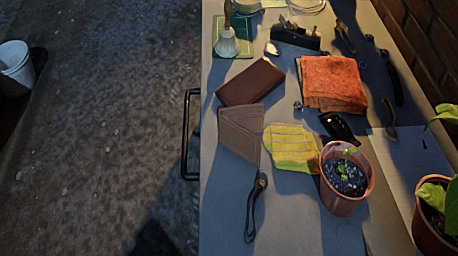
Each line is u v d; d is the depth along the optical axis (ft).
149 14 7.439
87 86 6.027
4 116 5.627
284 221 2.208
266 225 2.195
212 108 2.867
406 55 3.688
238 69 3.173
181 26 7.109
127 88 5.960
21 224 4.395
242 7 3.656
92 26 7.215
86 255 4.111
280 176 2.424
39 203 4.580
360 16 3.657
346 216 2.201
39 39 6.978
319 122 2.731
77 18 7.430
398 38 3.839
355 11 3.721
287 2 3.847
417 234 2.037
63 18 7.449
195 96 5.779
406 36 3.668
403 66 3.125
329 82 2.876
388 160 2.479
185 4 7.651
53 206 4.545
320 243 2.109
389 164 2.457
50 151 5.133
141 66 6.327
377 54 3.246
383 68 3.116
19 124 5.503
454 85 2.960
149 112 5.578
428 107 2.795
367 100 2.868
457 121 1.938
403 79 3.016
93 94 5.892
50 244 4.213
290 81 3.046
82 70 6.308
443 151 2.514
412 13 3.575
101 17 7.425
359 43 3.362
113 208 4.497
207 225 2.208
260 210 2.263
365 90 2.944
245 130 2.363
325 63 3.015
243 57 3.270
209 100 2.928
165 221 4.357
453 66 2.976
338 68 2.980
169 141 5.181
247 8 3.631
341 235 2.137
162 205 4.502
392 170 2.424
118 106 5.688
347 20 3.618
